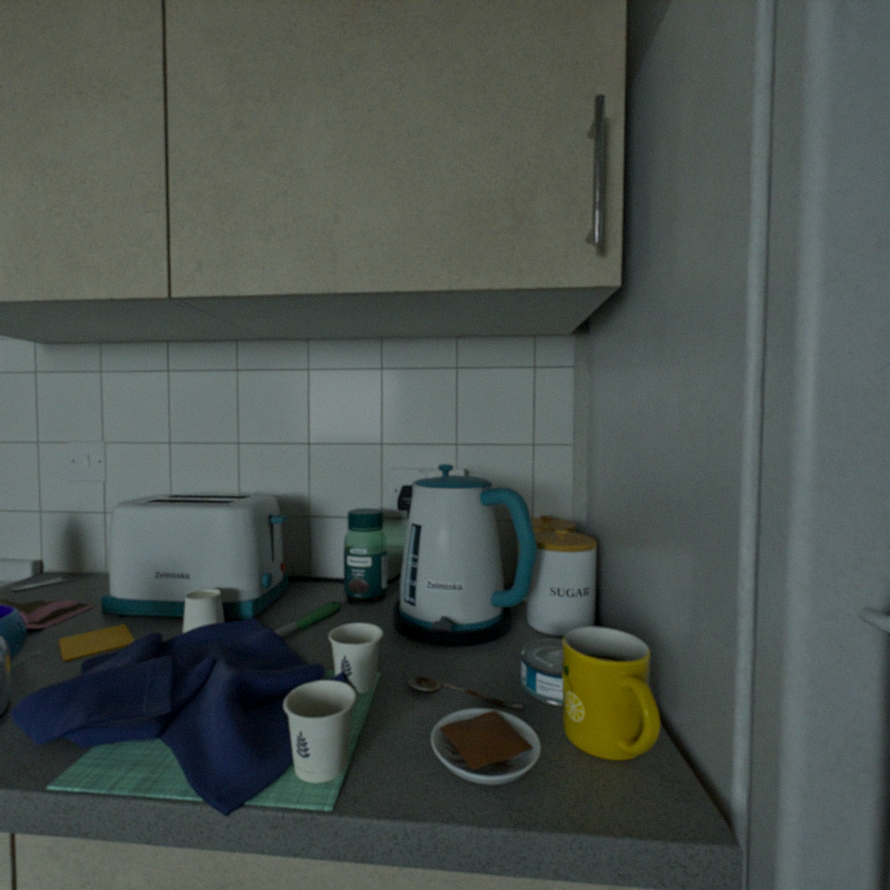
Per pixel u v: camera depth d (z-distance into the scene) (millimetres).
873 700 326
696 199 473
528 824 375
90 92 656
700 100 466
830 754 330
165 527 768
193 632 688
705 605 451
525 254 612
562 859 366
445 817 382
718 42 433
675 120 522
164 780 419
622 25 589
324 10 622
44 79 662
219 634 697
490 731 447
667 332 540
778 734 344
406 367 955
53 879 433
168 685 539
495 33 604
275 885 413
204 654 637
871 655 325
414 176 621
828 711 329
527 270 612
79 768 433
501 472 947
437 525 703
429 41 611
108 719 469
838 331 318
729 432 411
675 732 513
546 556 720
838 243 316
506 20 602
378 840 379
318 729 409
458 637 679
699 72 469
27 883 435
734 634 402
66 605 829
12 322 823
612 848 362
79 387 1022
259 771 420
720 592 424
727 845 357
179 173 650
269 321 811
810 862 335
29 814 407
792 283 333
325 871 408
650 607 585
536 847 368
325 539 986
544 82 601
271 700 534
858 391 319
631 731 444
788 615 336
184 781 417
